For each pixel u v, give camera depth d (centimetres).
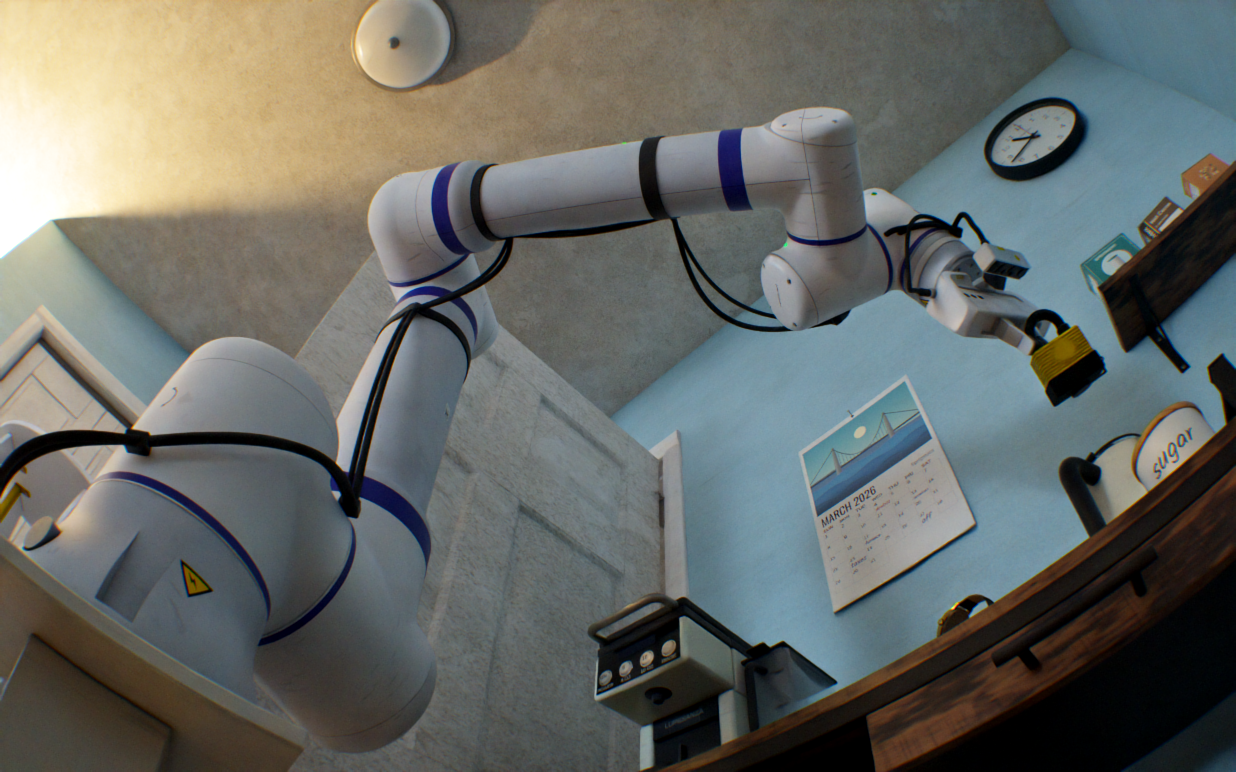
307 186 191.1
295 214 196.0
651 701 88.1
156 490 34.8
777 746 54.4
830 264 79.9
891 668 51.5
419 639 58.6
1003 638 45.1
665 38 168.2
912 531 113.6
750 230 197.9
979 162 163.8
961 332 69.5
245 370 45.7
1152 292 90.2
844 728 51.5
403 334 78.2
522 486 140.4
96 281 200.7
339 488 50.5
